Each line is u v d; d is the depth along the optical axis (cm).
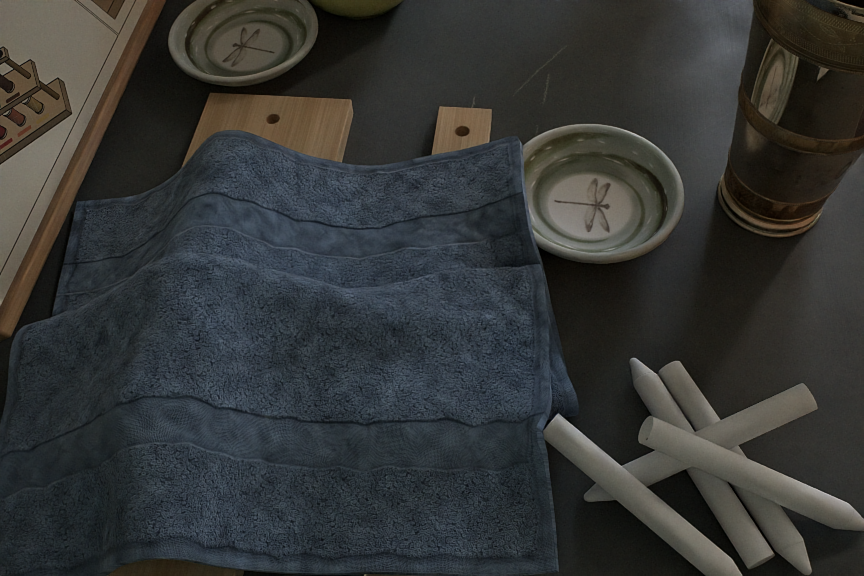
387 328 39.6
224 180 43.0
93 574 34.9
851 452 38.2
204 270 38.8
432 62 54.4
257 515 36.0
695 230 45.7
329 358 39.1
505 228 43.5
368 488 36.6
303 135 49.6
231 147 44.3
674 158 48.7
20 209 45.7
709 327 42.3
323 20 57.3
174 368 36.0
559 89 52.4
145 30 54.8
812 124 37.3
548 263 45.0
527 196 46.1
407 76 53.8
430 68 54.1
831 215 45.9
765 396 40.0
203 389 36.0
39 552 35.7
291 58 51.8
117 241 46.5
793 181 41.1
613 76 52.8
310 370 39.0
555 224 45.3
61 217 46.3
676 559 35.9
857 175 47.4
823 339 41.6
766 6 35.1
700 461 34.9
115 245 46.4
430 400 37.6
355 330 39.4
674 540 34.9
